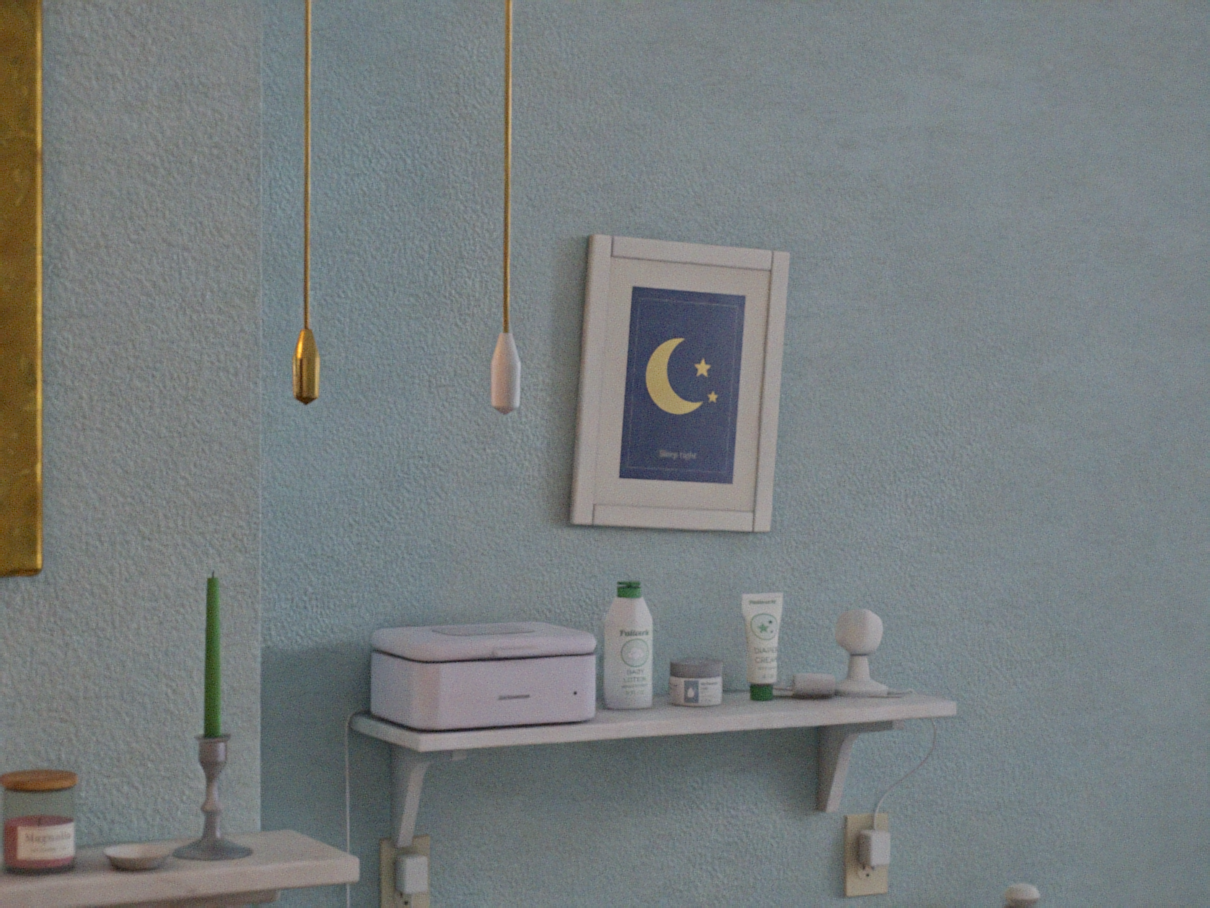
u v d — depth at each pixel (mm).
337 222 3921
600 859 4140
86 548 3477
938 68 4326
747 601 4108
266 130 3871
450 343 4001
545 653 3849
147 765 3523
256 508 3568
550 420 4073
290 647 3920
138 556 3506
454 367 4006
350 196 3927
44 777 3324
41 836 3304
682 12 4134
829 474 4276
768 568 4238
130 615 3505
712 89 4161
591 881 4135
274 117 3875
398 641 3832
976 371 4380
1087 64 4442
